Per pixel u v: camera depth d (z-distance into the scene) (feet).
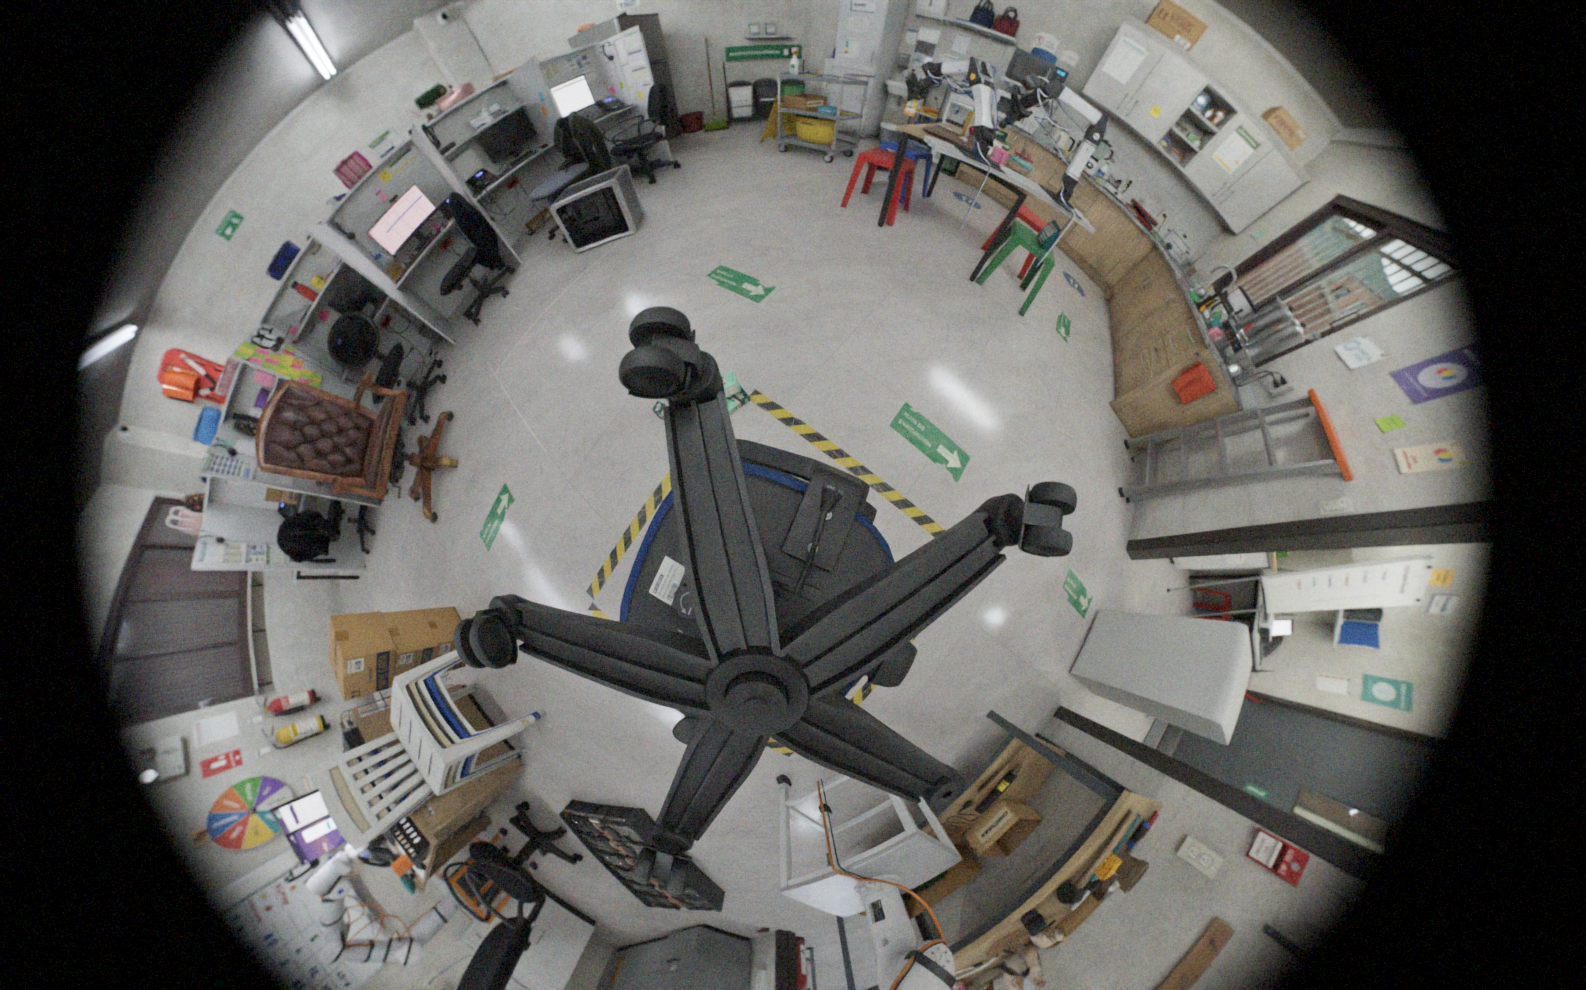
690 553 0.782
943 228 4.686
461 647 0.451
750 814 2.646
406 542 3.230
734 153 5.453
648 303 4.087
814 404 3.753
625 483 3.558
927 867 0.913
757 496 1.693
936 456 3.649
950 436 3.703
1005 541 0.754
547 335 4.040
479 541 3.351
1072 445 3.735
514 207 3.807
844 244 4.376
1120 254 3.280
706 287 4.130
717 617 0.771
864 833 2.505
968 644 3.199
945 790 0.582
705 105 5.379
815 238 4.397
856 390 3.796
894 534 3.473
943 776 0.637
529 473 3.572
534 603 0.752
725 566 0.779
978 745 2.834
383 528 3.236
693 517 0.827
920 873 0.895
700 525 0.825
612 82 2.368
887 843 1.107
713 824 2.562
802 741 0.703
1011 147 3.196
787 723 0.661
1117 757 1.163
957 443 3.687
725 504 0.835
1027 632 3.189
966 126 2.103
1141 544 2.962
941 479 3.596
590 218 4.035
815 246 4.345
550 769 2.578
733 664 0.692
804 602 1.459
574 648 0.705
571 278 4.325
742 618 0.771
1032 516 0.661
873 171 4.084
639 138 3.807
